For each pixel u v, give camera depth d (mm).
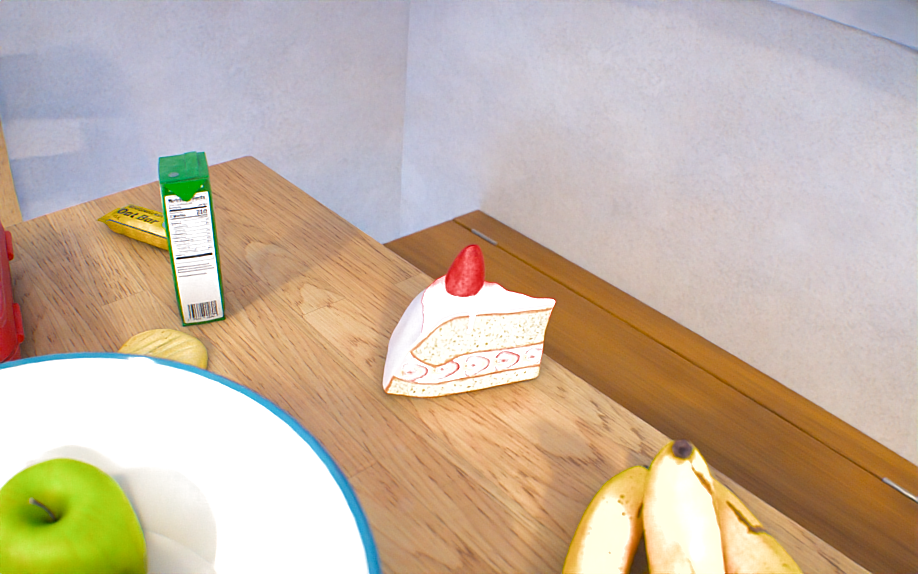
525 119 1189
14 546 240
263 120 1207
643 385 944
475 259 426
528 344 458
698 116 938
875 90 733
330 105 1294
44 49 875
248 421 321
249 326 503
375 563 248
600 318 1074
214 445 332
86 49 922
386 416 437
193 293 482
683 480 301
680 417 893
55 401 328
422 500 382
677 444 303
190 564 316
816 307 890
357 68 1296
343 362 478
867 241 804
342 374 468
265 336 495
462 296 435
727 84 886
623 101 1025
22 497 264
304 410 435
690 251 1025
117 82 983
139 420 338
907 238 761
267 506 317
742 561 307
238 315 513
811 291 889
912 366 800
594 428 442
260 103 1186
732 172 927
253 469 322
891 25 678
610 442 432
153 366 332
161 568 311
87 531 256
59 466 278
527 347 459
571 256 1216
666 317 1090
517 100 1187
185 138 1114
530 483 399
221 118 1145
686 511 302
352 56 1274
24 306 496
